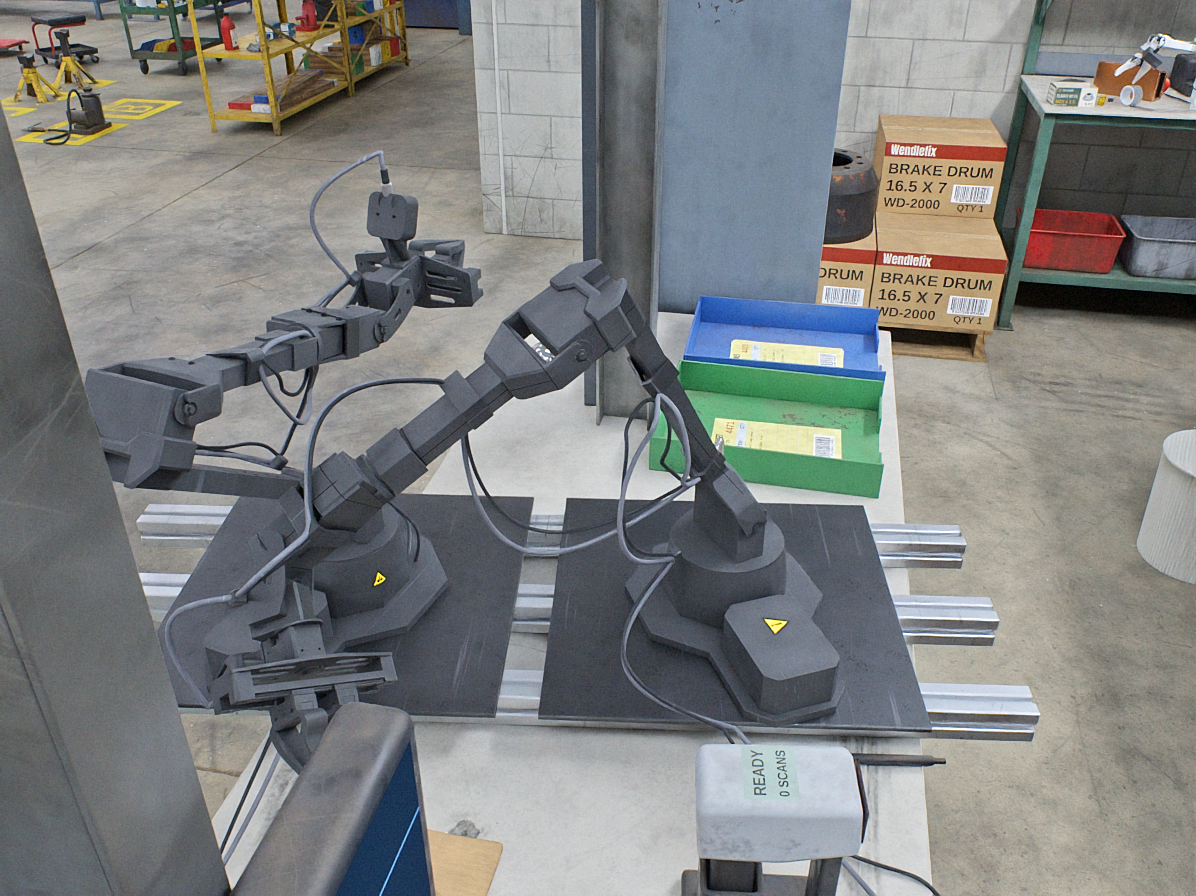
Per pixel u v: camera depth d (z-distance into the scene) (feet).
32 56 25.404
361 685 2.790
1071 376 12.942
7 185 0.867
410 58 30.352
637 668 3.464
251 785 3.096
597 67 4.267
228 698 2.579
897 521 4.462
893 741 3.391
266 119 22.641
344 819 1.421
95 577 1.035
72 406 0.975
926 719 3.269
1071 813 7.217
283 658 2.742
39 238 0.909
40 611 0.962
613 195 4.648
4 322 0.880
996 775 7.504
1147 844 6.999
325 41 32.681
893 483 4.720
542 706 3.313
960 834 7.064
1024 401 12.377
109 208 18.480
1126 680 8.341
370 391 12.552
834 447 4.961
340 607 3.615
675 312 6.418
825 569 3.927
